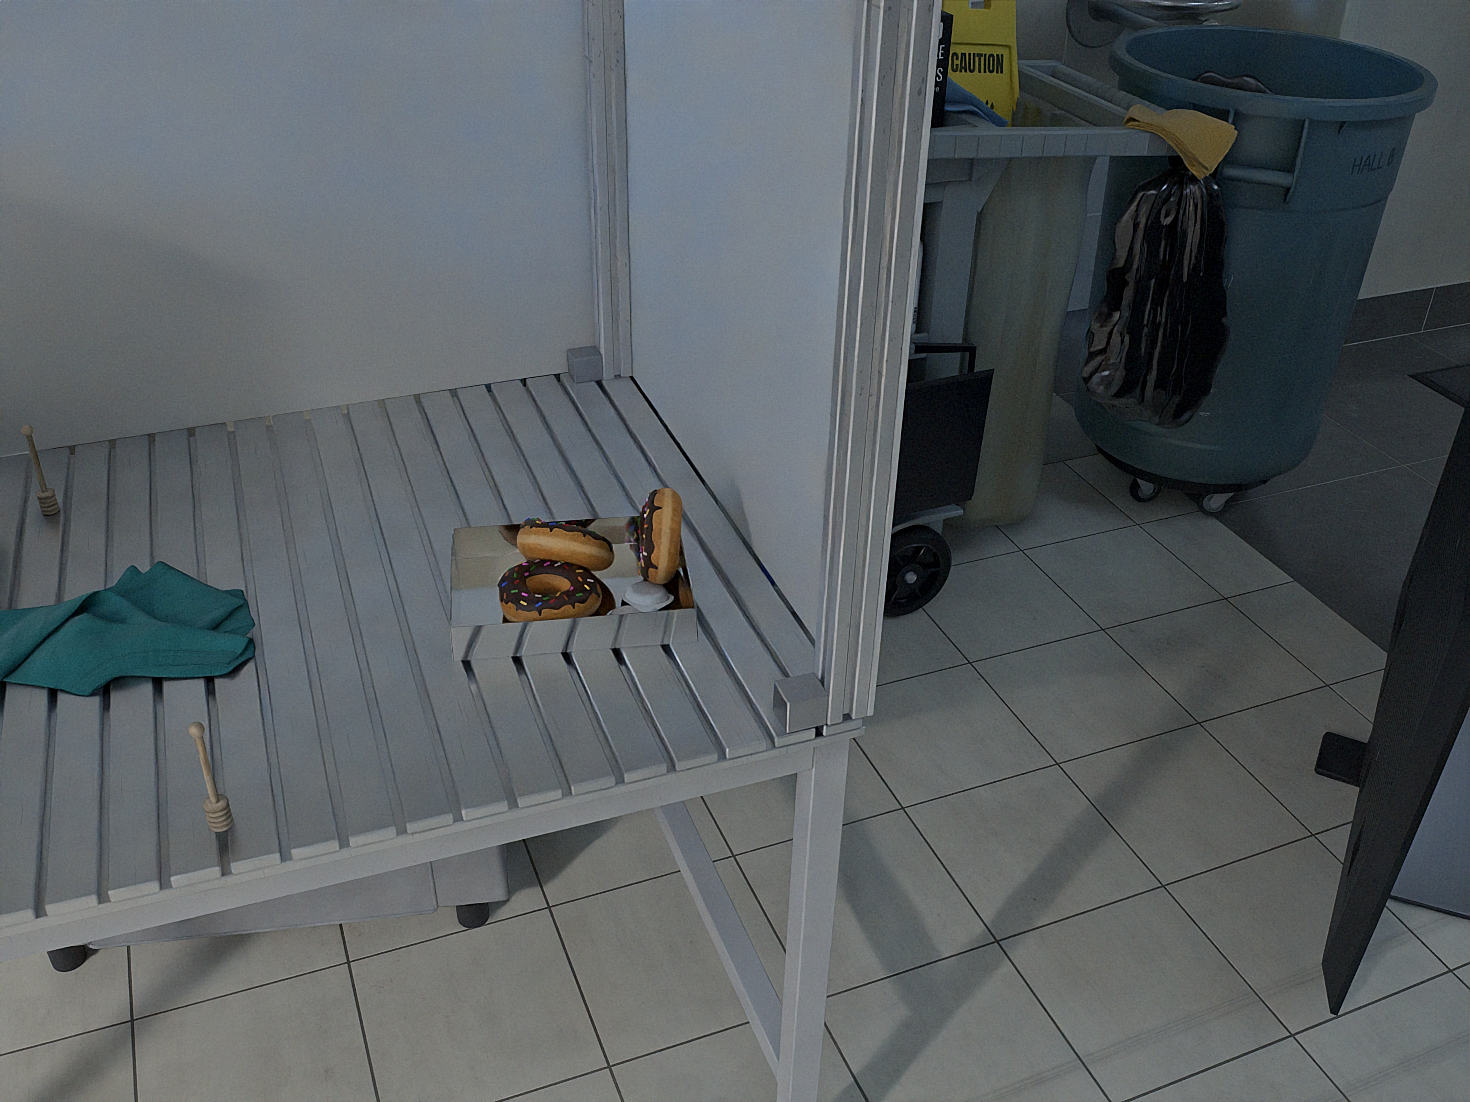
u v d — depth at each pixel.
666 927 2.032
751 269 1.320
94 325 1.578
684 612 1.315
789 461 1.317
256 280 1.618
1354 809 2.262
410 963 1.966
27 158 1.456
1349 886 1.890
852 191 0.980
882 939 2.019
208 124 1.505
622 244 1.717
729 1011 1.906
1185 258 2.439
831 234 1.126
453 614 1.338
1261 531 2.994
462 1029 1.872
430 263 1.683
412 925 2.025
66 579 1.406
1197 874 2.137
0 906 1.036
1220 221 2.435
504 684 1.276
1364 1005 1.926
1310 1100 1.793
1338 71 2.815
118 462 1.612
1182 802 2.272
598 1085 1.802
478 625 1.286
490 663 1.302
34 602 1.371
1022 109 2.636
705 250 1.441
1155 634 2.668
